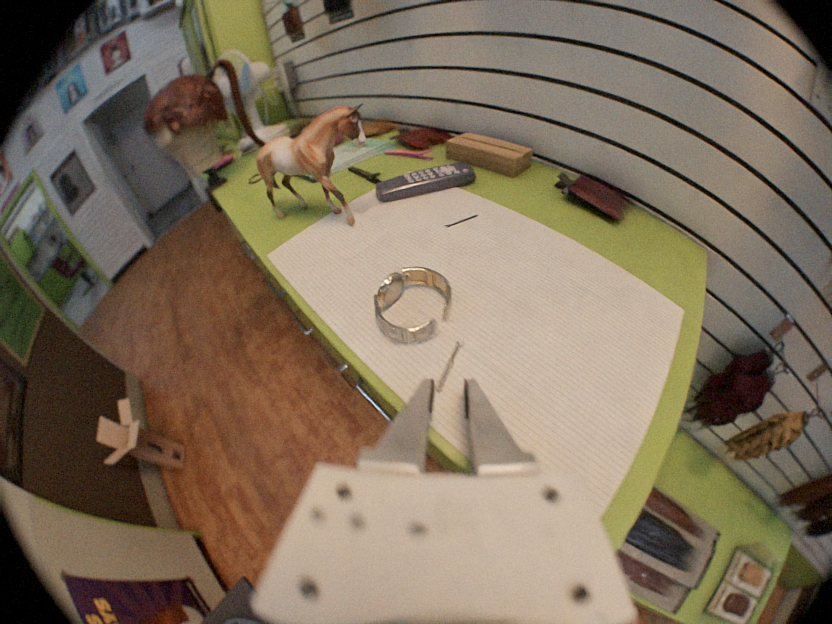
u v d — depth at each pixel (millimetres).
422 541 71
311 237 341
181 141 369
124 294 1836
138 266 2106
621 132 300
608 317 242
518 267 284
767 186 159
